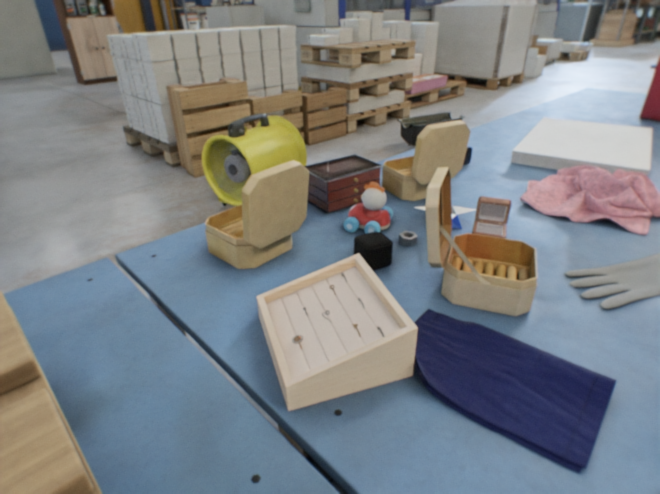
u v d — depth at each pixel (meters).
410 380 0.525
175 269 0.755
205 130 2.780
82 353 0.576
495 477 0.417
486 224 0.831
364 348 0.487
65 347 0.587
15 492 0.265
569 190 0.982
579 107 1.792
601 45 9.183
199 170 2.709
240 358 0.563
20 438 0.298
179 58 2.722
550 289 0.682
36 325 0.629
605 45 9.132
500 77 5.059
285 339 0.547
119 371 0.547
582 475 0.417
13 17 6.454
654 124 1.536
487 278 0.615
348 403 0.497
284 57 3.243
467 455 0.437
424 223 0.891
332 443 0.452
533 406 0.483
